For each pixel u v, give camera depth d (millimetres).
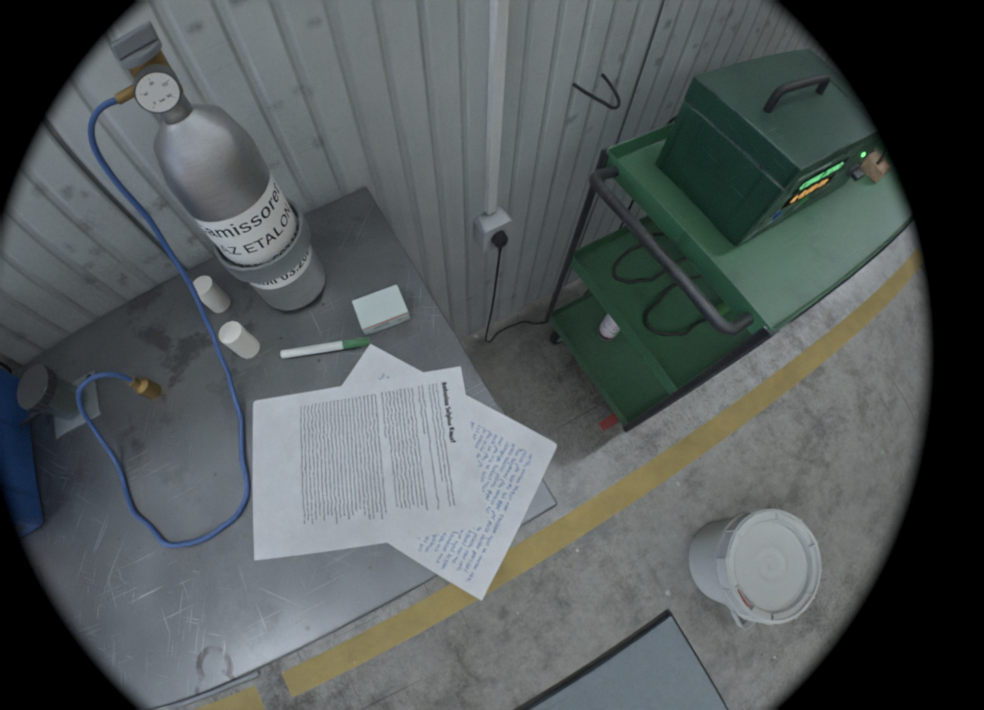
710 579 1094
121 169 491
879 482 1277
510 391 1476
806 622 1126
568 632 1176
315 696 1125
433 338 596
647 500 1315
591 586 1224
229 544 496
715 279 680
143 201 546
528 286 1464
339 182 706
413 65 589
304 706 1113
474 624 1197
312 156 636
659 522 1286
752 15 798
